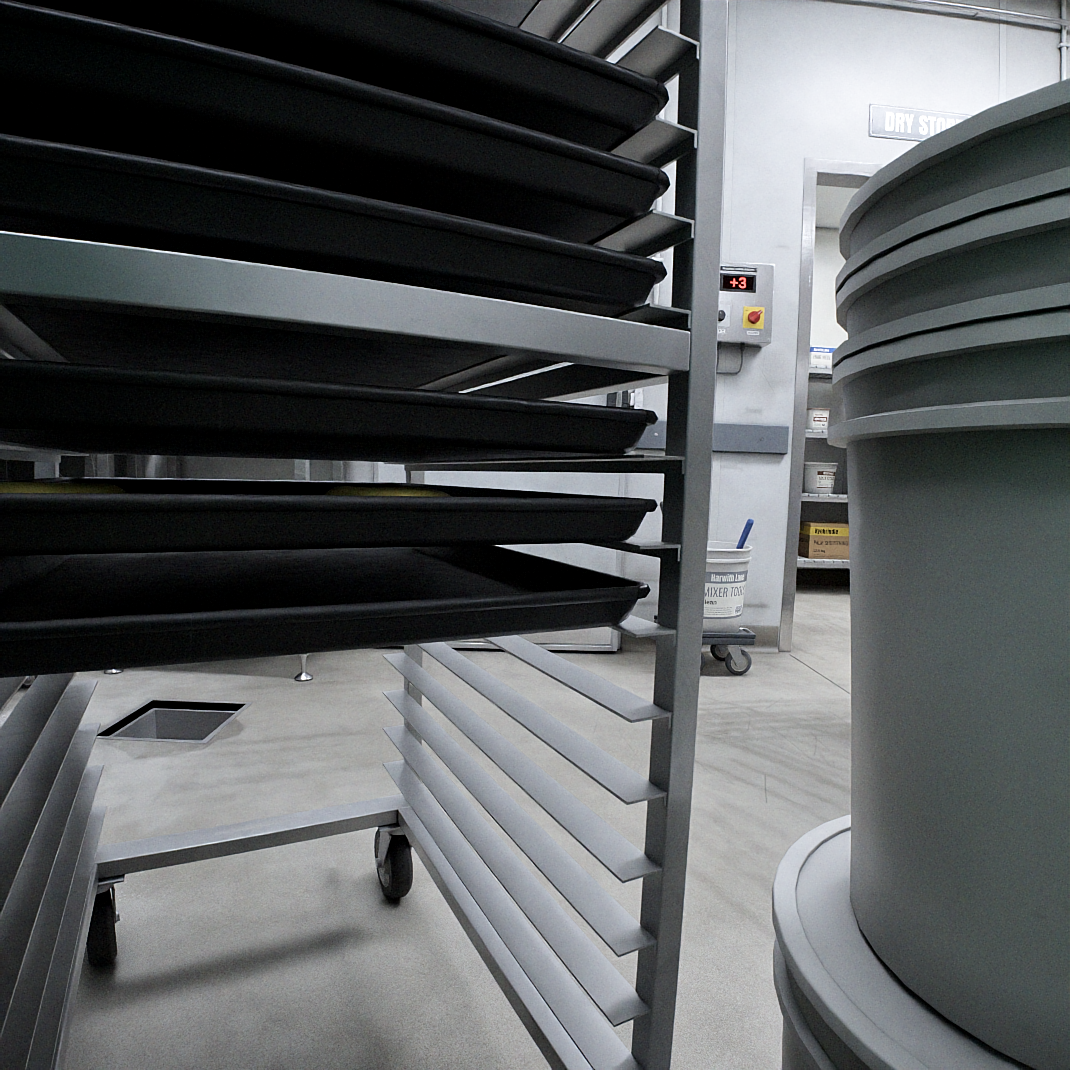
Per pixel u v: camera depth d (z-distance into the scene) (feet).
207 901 3.541
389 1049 2.639
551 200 1.396
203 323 1.734
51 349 2.068
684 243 1.510
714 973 3.135
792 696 7.465
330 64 1.237
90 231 1.045
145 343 2.014
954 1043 0.986
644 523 9.265
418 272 1.275
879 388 1.077
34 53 0.930
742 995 2.989
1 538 0.987
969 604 0.938
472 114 1.230
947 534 0.962
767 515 9.301
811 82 8.715
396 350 2.087
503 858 2.364
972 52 8.718
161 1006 2.779
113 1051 2.518
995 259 0.857
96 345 2.046
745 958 3.241
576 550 8.965
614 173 1.407
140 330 1.823
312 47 1.183
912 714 1.054
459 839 2.853
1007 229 0.822
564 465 2.004
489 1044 2.687
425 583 2.082
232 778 5.039
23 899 1.674
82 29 0.933
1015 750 0.898
